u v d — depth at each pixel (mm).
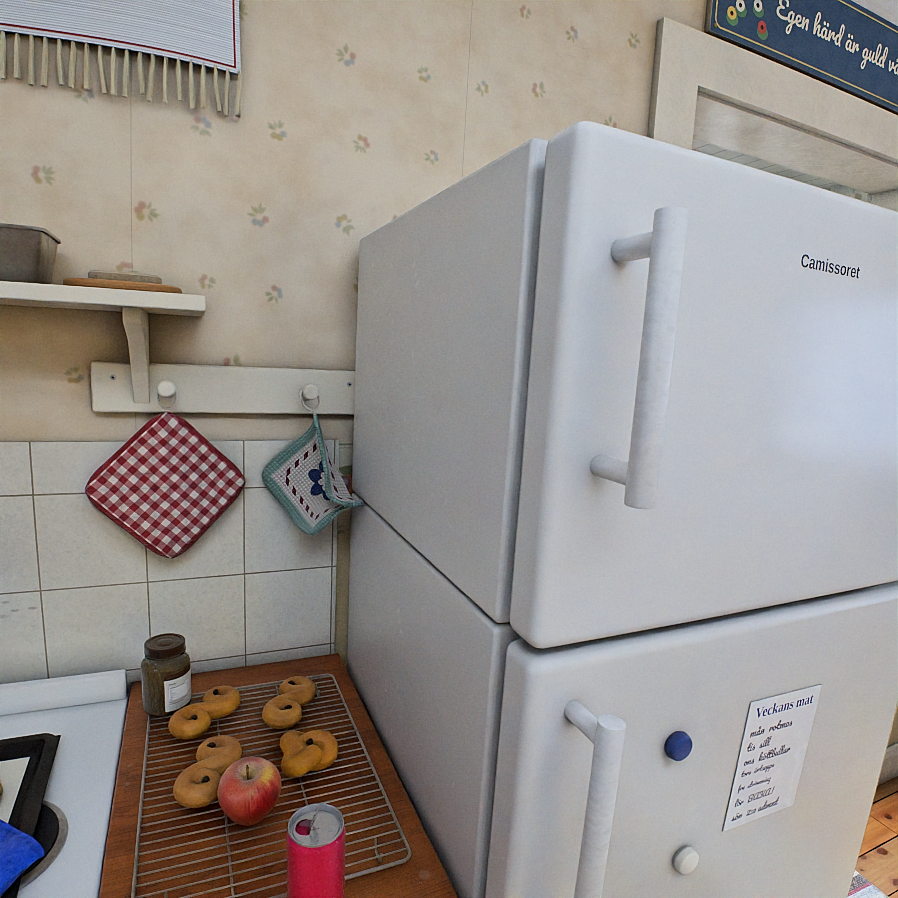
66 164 798
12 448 827
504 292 507
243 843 650
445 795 648
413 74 965
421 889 607
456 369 602
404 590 763
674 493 503
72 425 860
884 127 1423
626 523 487
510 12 1010
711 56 1173
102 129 807
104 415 875
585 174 413
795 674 627
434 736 675
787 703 628
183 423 878
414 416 717
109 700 903
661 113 1149
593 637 498
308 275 958
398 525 780
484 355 544
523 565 486
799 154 1477
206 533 960
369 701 930
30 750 760
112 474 845
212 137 865
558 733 500
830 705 669
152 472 867
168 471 877
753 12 1201
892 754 2040
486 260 537
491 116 1032
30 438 841
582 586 480
